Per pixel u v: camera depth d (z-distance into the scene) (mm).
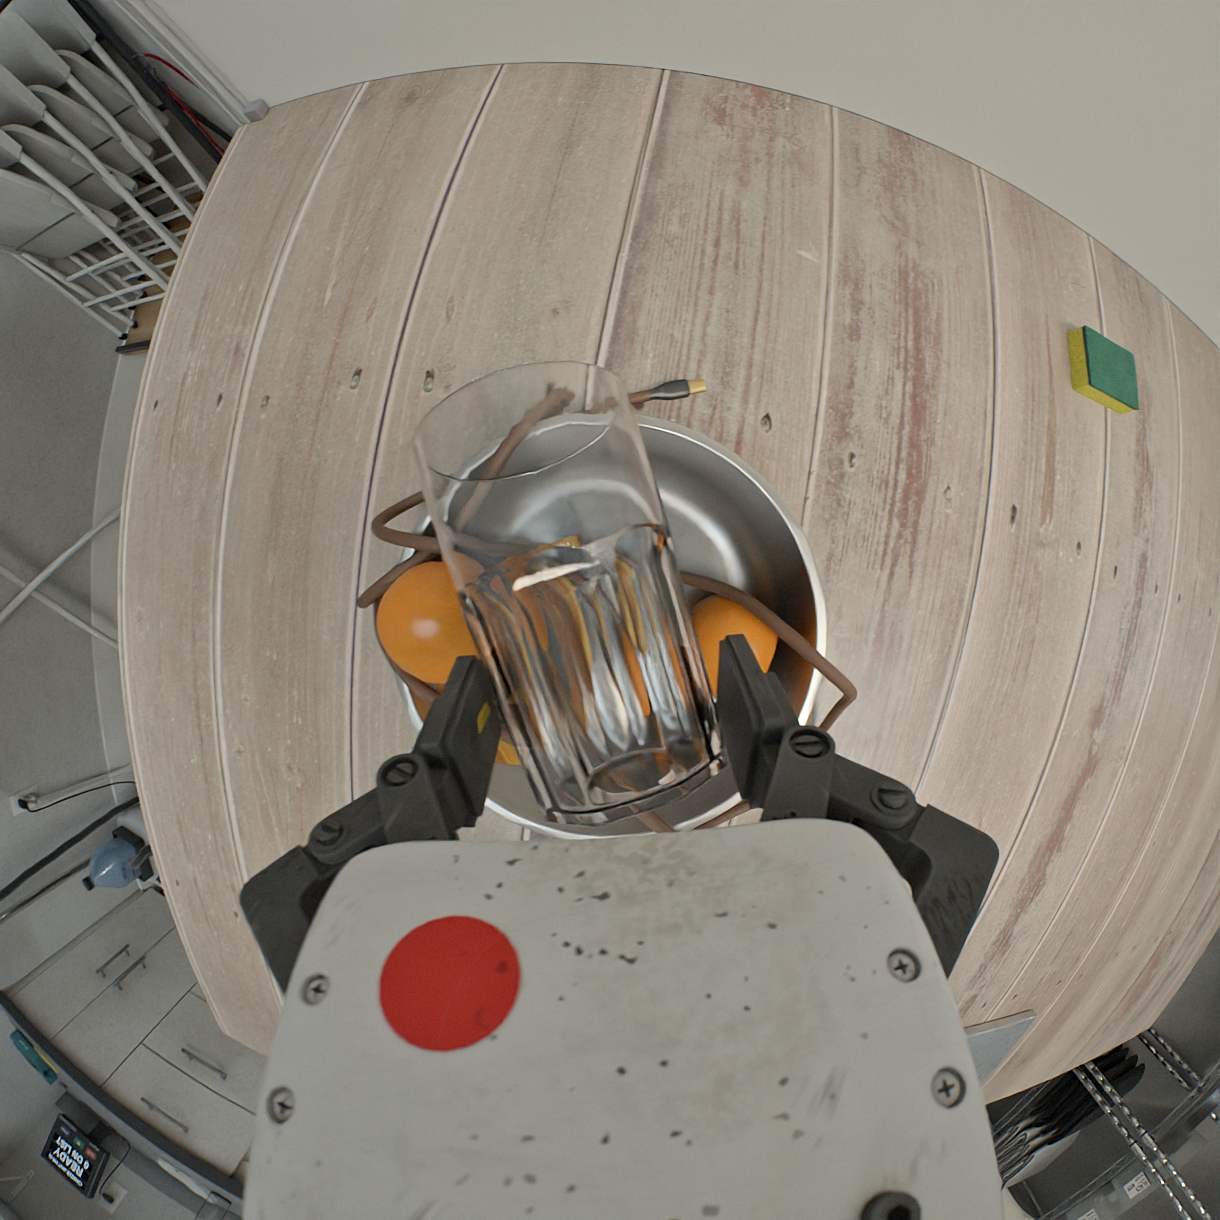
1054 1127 556
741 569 284
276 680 314
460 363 282
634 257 269
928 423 278
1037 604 292
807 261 265
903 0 116
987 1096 393
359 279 273
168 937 1000
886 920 52
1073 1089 598
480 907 60
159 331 276
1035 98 141
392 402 286
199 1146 428
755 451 285
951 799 314
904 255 260
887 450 282
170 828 343
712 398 282
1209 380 247
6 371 499
